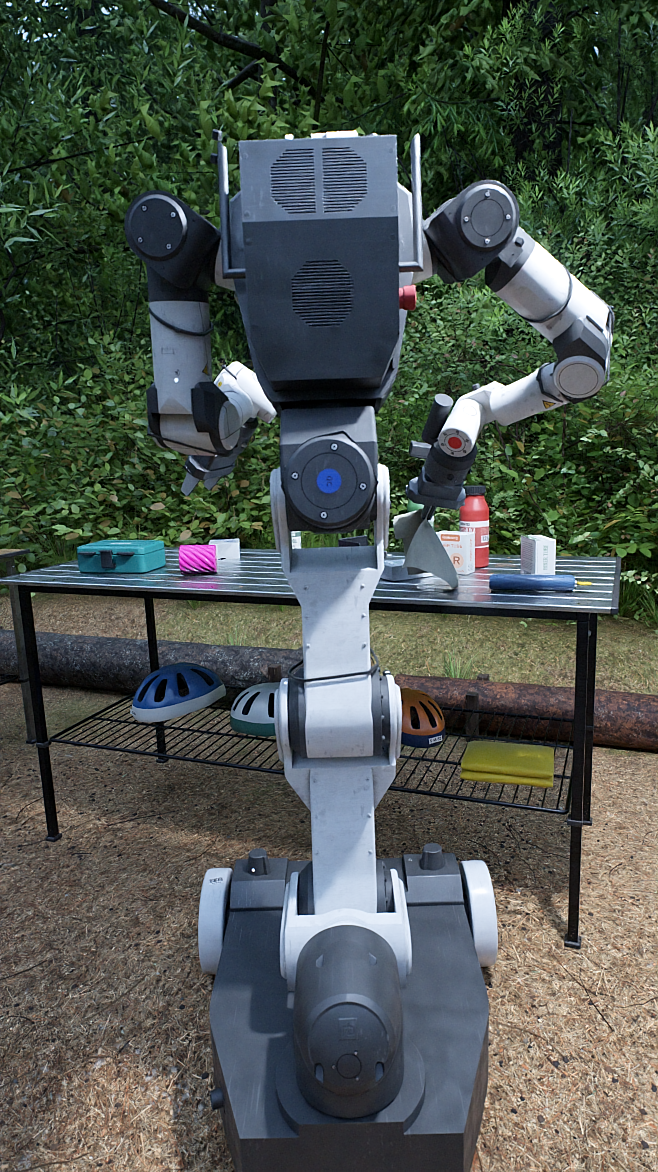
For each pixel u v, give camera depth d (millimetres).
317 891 1210
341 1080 948
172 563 2077
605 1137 1141
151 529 4450
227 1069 1083
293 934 1130
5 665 3392
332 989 979
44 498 5072
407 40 5201
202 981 1503
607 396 2999
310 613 1143
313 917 1155
